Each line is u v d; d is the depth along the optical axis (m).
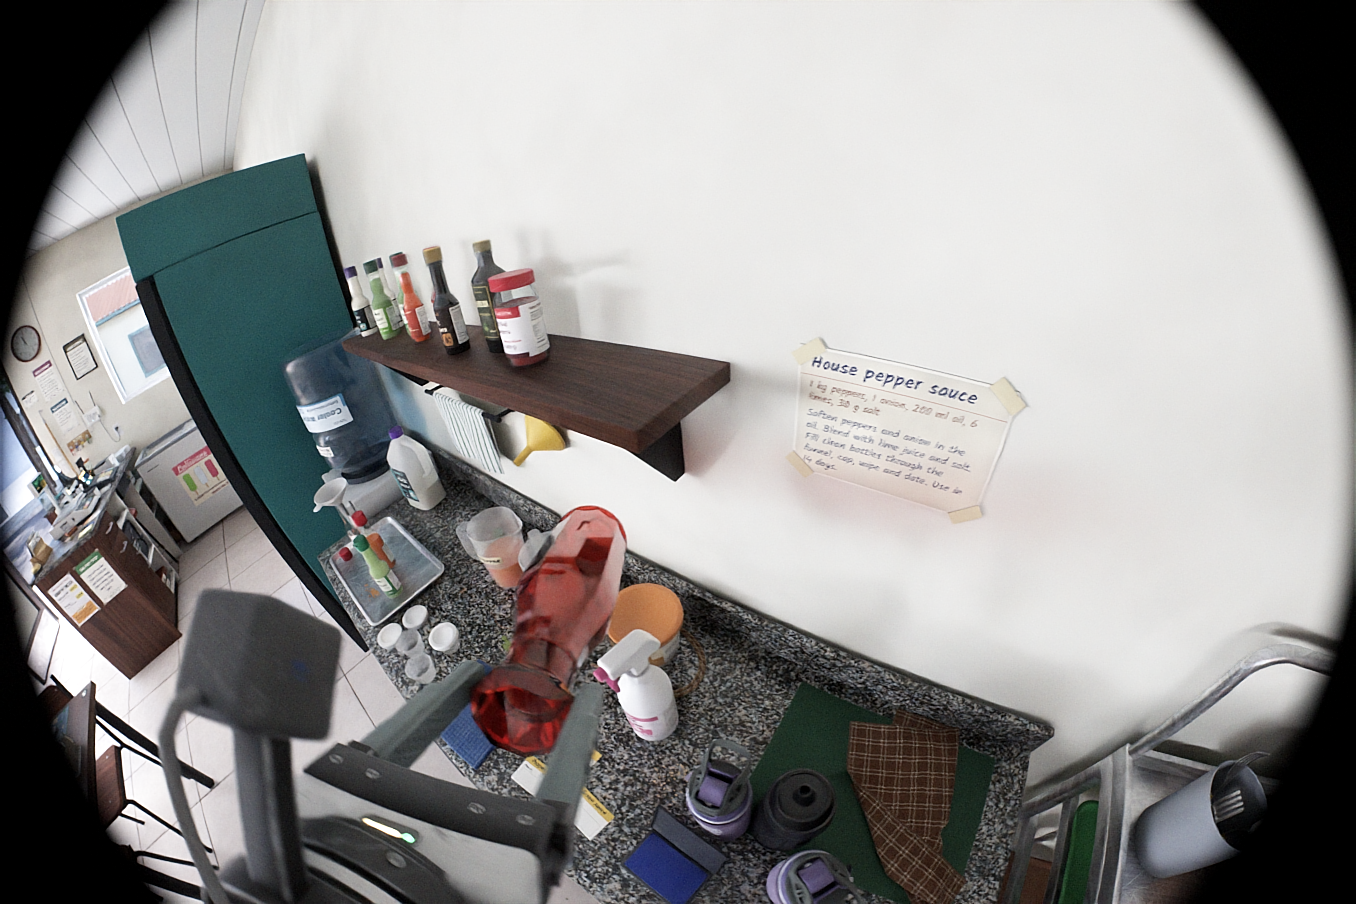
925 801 0.433
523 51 0.382
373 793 0.085
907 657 0.547
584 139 0.417
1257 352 0.150
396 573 0.886
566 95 0.394
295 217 0.889
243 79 1.050
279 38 0.691
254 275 0.844
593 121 0.398
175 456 2.048
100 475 1.421
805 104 0.285
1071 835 0.359
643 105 0.359
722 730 0.583
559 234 0.517
